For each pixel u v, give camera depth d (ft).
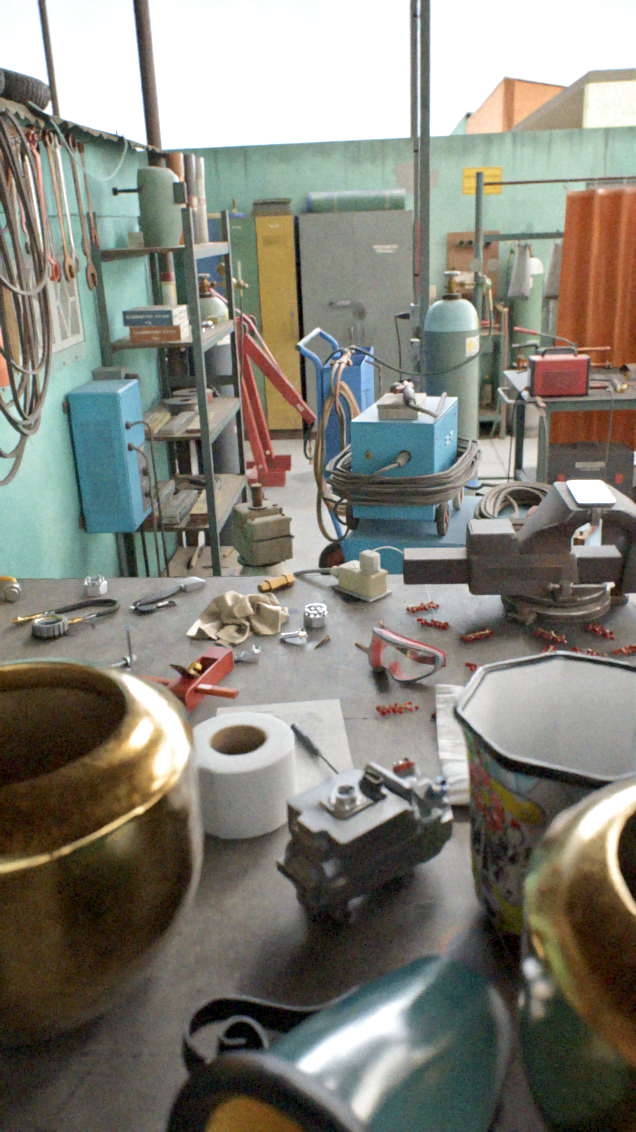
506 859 3.171
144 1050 2.952
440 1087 2.208
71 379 10.778
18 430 7.381
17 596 6.611
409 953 3.297
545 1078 2.132
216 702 5.103
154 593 6.528
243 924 3.468
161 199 11.515
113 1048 2.964
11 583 6.670
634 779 2.566
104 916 2.639
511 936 3.353
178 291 25.347
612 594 6.173
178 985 3.201
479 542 5.959
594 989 1.931
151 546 14.315
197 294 11.547
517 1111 2.698
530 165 23.615
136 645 5.849
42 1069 2.900
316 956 3.301
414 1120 2.083
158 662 5.606
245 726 4.182
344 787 3.450
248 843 3.924
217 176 24.215
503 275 24.624
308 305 23.825
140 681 3.214
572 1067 1.993
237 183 24.244
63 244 9.996
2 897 2.461
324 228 23.121
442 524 8.842
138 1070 2.882
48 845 2.492
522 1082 2.787
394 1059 2.201
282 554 10.867
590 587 5.846
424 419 8.660
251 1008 2.626
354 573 6.434
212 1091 2.082
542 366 14.823
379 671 5.330
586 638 5.682
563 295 17.489
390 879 3.672
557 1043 2.041
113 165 12.579
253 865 3.787
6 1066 2.915
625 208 16.849
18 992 2.577
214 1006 2.612
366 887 3.395
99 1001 2.778
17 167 7.014
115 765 2.718
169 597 6.595
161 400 14.896
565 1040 2.002
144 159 24.186
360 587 6.433
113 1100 2.786
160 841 2.766
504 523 6.137
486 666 3.549
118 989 2.812
